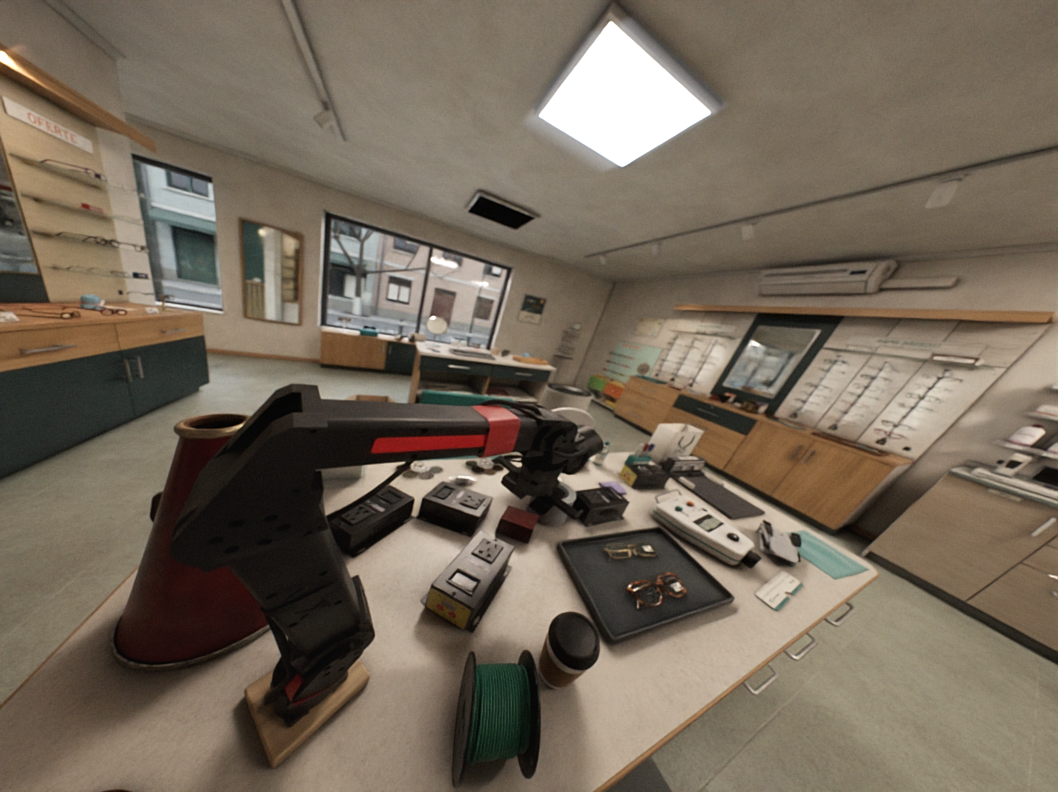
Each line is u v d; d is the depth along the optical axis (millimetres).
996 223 1519
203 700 288
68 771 236
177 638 303
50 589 816
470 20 1021
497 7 960
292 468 152
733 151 1388
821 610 564
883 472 1767
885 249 2017
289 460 149
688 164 1548
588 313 4946
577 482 863
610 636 416
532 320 4582
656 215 2204
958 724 946
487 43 1094
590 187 1990
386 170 2378
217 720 277
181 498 281
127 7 1266
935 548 1561
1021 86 882
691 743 766
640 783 433
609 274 4457
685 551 630
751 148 1347
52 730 253
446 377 2817
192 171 2655
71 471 1233
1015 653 1286
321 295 3461
